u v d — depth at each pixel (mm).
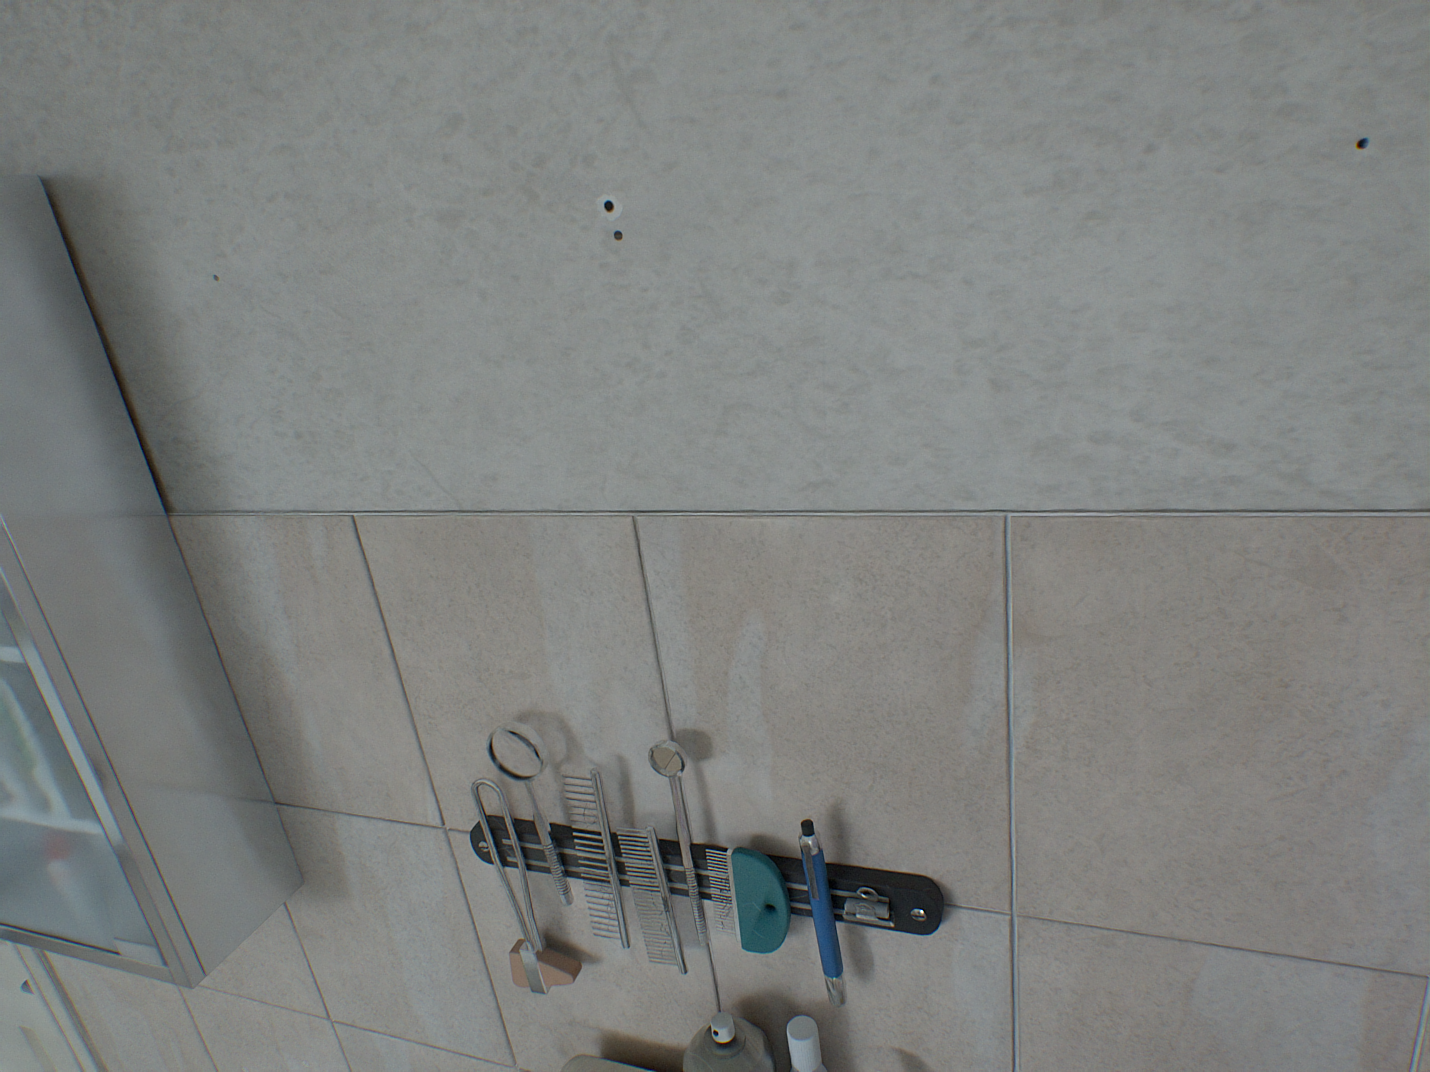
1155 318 391
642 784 589
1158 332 393
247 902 709
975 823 514
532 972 663
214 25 489
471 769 638
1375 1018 477
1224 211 368
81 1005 1005
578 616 553
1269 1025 501
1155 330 393
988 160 389
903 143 398
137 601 622
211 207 536
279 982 841
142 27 504
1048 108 374
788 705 526
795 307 442
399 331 525
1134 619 437
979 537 447
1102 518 424
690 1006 658
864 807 536
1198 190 368
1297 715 429
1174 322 389
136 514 621
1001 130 383
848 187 412
